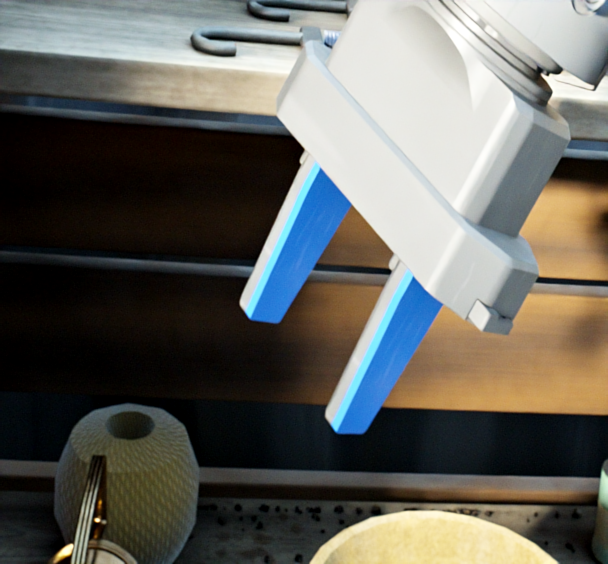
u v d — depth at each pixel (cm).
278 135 82.6
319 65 50.5
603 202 87.4
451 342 87.4
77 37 67.1
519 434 184.9
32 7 70.7
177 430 75.6
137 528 71.5
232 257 83.5
